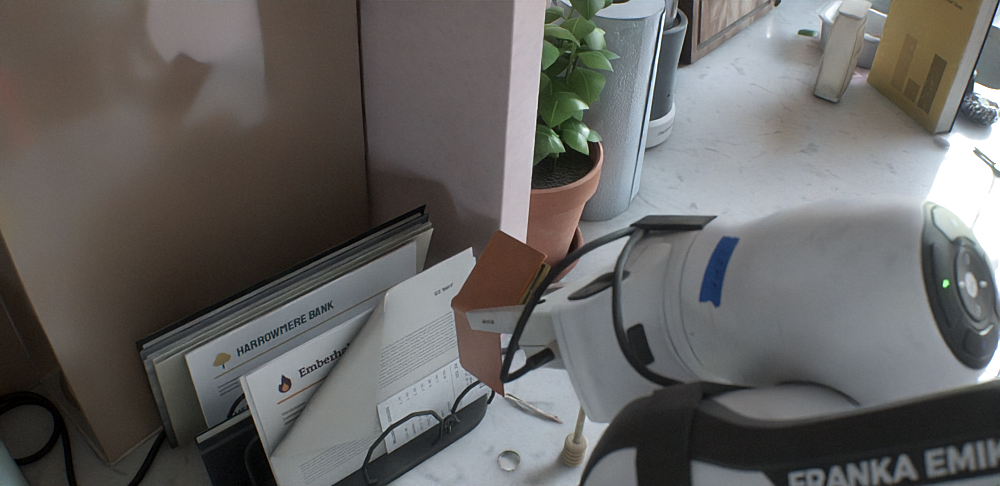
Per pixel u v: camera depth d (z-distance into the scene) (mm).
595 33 739
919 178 1070
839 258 313
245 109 615
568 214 800
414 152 718
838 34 1144
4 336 666
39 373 707
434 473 682
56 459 657
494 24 580
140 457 669
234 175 637
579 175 811
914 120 1195
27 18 434
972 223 998
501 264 608
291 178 693
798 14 1472
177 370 580
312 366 593
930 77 1142
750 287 347
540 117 786
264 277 722
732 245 372
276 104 639
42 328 546
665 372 396
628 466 290
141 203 573
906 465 215
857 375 319
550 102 732
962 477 202
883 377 310
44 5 440
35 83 459
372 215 815
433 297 648
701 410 285
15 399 700
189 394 619
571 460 690
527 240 809
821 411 316
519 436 717
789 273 331
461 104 646
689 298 379
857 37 1135
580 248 408
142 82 526
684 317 382
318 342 588
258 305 599
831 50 1163
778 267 336
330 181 736
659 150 1077
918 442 214
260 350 615
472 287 616
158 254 608
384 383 650
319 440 609
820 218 332
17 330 670
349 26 664
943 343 283
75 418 674
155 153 563
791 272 330
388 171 758
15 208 485
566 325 385
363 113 738
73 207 524
